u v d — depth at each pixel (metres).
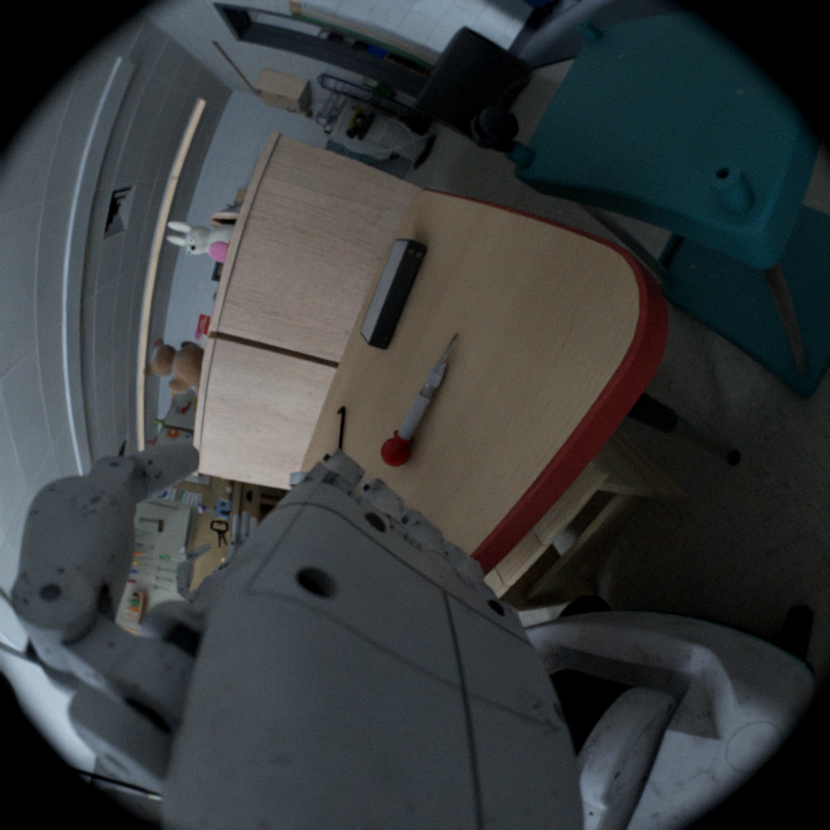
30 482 2.041
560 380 0.214
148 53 1.444
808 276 0.364
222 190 5.117
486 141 0.426
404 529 0.110
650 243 0.778
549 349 0.227
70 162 1.429
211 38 1.693
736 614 0.435
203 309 6.330
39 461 2.214
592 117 0.337
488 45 1.261
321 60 2.106
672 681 0.303
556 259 0.234
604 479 0.435
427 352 0.386
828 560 0.301
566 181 0.376
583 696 0.304
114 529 0.051
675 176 0.235
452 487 0.293
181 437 3.041
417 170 2.809
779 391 0.459
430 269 0.428
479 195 1.686
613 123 0.305
